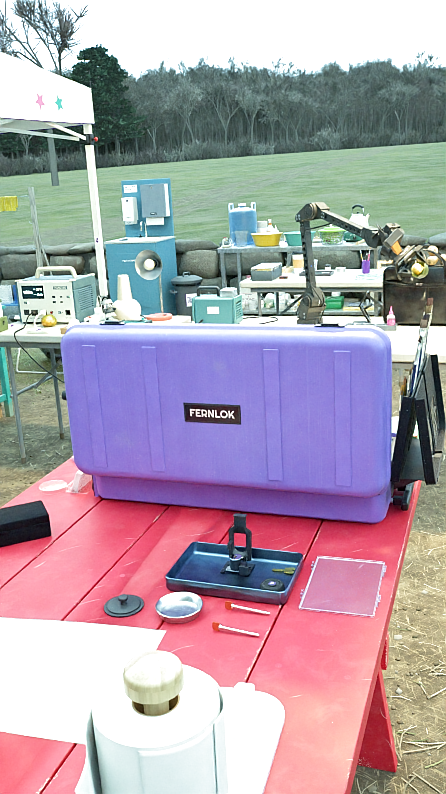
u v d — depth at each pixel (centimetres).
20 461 423.4
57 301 407.0
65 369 165.3
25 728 106.7
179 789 61.8
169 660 65.0
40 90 442.5
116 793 63.3
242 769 96.2
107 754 62.7
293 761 98.0
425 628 250.5
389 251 289.3
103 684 115.1
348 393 145.7
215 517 169.3
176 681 63.6
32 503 169.3
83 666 119.7
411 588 274.7
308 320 341.2
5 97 411.1
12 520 161.3
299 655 119.5
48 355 669.5
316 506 162.8
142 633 127.6
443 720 208.6
